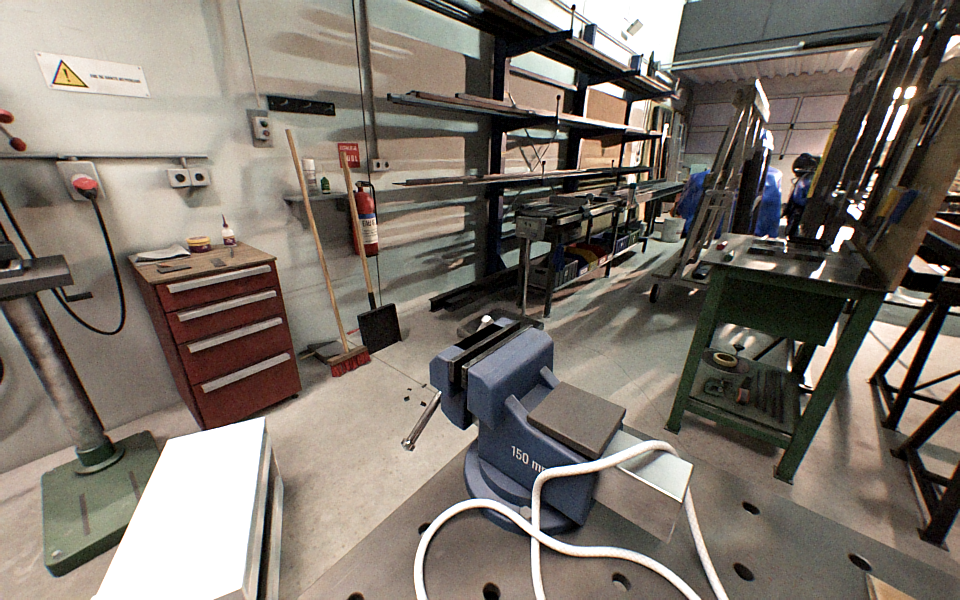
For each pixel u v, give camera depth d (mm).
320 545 1219
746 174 2539
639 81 4366
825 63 6243
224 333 1550
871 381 2121
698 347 1555
